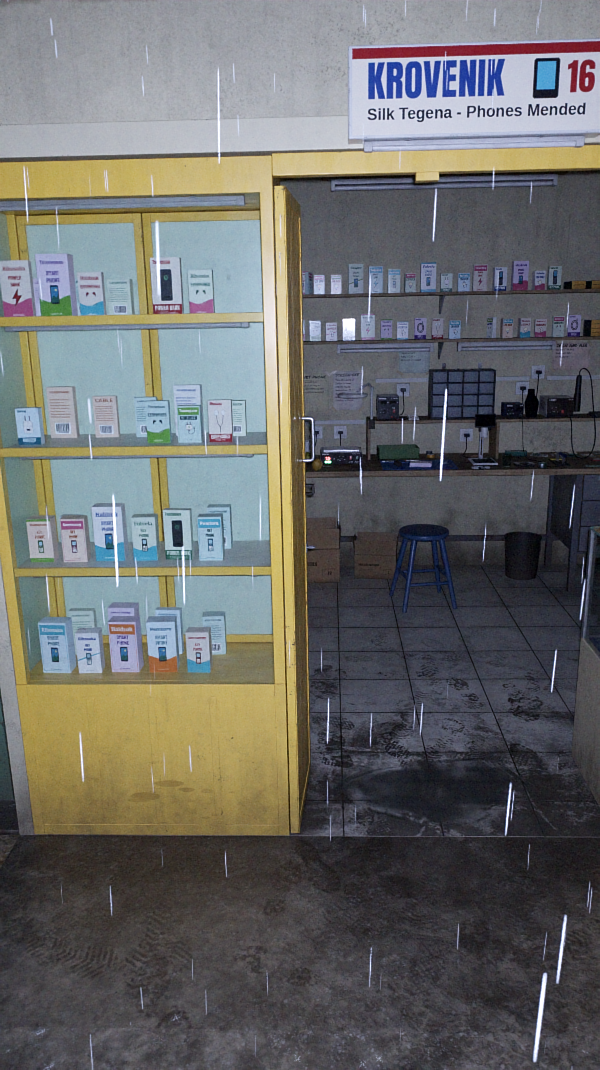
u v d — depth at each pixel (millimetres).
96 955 2159
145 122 2079
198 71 2048
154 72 2052
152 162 2108
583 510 4761
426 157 2084
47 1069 1832
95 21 2025
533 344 4917
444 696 3597
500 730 3293
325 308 5072
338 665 3939
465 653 4052
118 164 2112
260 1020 1949
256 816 2632
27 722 2561
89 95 2071
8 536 2399
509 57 1953
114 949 2179
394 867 2484
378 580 5205
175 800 2626
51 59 2051
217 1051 1869
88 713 2546
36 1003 2010
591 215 4877
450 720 3382
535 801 2808
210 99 2065
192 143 2089
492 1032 1905
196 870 2487
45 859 2551
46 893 2398
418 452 5092
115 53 2043
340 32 2014
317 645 4186
